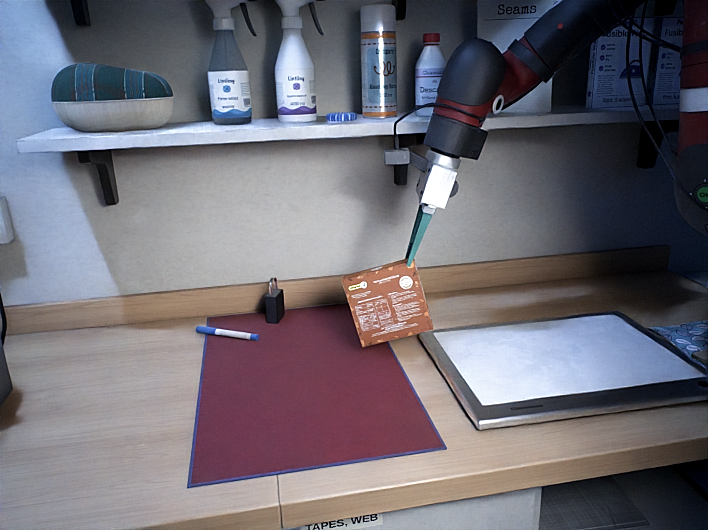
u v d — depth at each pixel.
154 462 0.819
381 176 1.303
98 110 0.988
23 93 1.120
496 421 0.857
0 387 0.946
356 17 1.194
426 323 1.045
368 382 1.002
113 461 0.823
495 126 1.099
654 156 1.363
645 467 0.833
